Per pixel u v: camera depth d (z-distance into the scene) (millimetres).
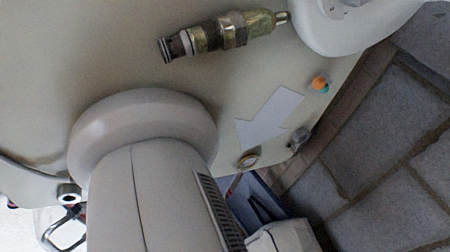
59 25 137
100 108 185
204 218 149
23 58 140
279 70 270
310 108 368
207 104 264
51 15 130
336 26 195
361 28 202
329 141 783
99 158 186
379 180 609
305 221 720
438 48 371
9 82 147
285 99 317
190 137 220
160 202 146
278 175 1072
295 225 687
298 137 397
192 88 237
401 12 190
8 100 156
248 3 188
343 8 178
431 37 379
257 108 309
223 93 261
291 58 262
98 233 135
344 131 720
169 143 193
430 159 475
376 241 615
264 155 427
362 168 663
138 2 151
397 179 556
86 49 159
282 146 431
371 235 632
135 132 187
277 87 292
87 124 179
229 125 312
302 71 288
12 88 151
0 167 198
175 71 212
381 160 601
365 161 652
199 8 175
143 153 177
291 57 261
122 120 182
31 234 1769
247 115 311
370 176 637
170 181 160
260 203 1039
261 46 231
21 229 1648
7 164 193
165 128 199
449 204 441
